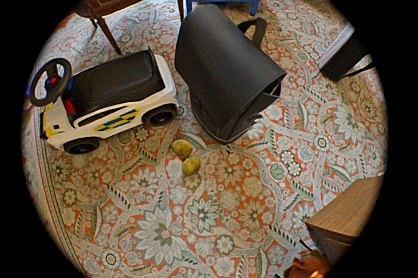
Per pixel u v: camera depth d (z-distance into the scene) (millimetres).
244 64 349
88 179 698
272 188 694
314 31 985
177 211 666
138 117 658
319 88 847
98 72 578
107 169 713
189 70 443
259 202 678
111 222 647
